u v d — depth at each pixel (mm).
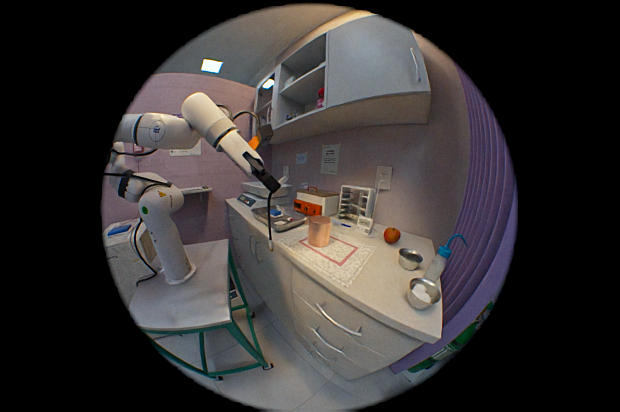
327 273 303
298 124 685
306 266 334
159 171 622
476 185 231
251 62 1051
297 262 362
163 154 613
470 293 149
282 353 565
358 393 272
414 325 149
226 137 210
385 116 461
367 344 245
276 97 703
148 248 400
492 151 123
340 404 212
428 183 470
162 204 233
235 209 796
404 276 283
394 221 617
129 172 163
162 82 351
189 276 309
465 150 313
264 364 389
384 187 616
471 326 161
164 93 421
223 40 537
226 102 835
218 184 1017
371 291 248
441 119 352
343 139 736
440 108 335
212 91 708
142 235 366
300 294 432
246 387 282
